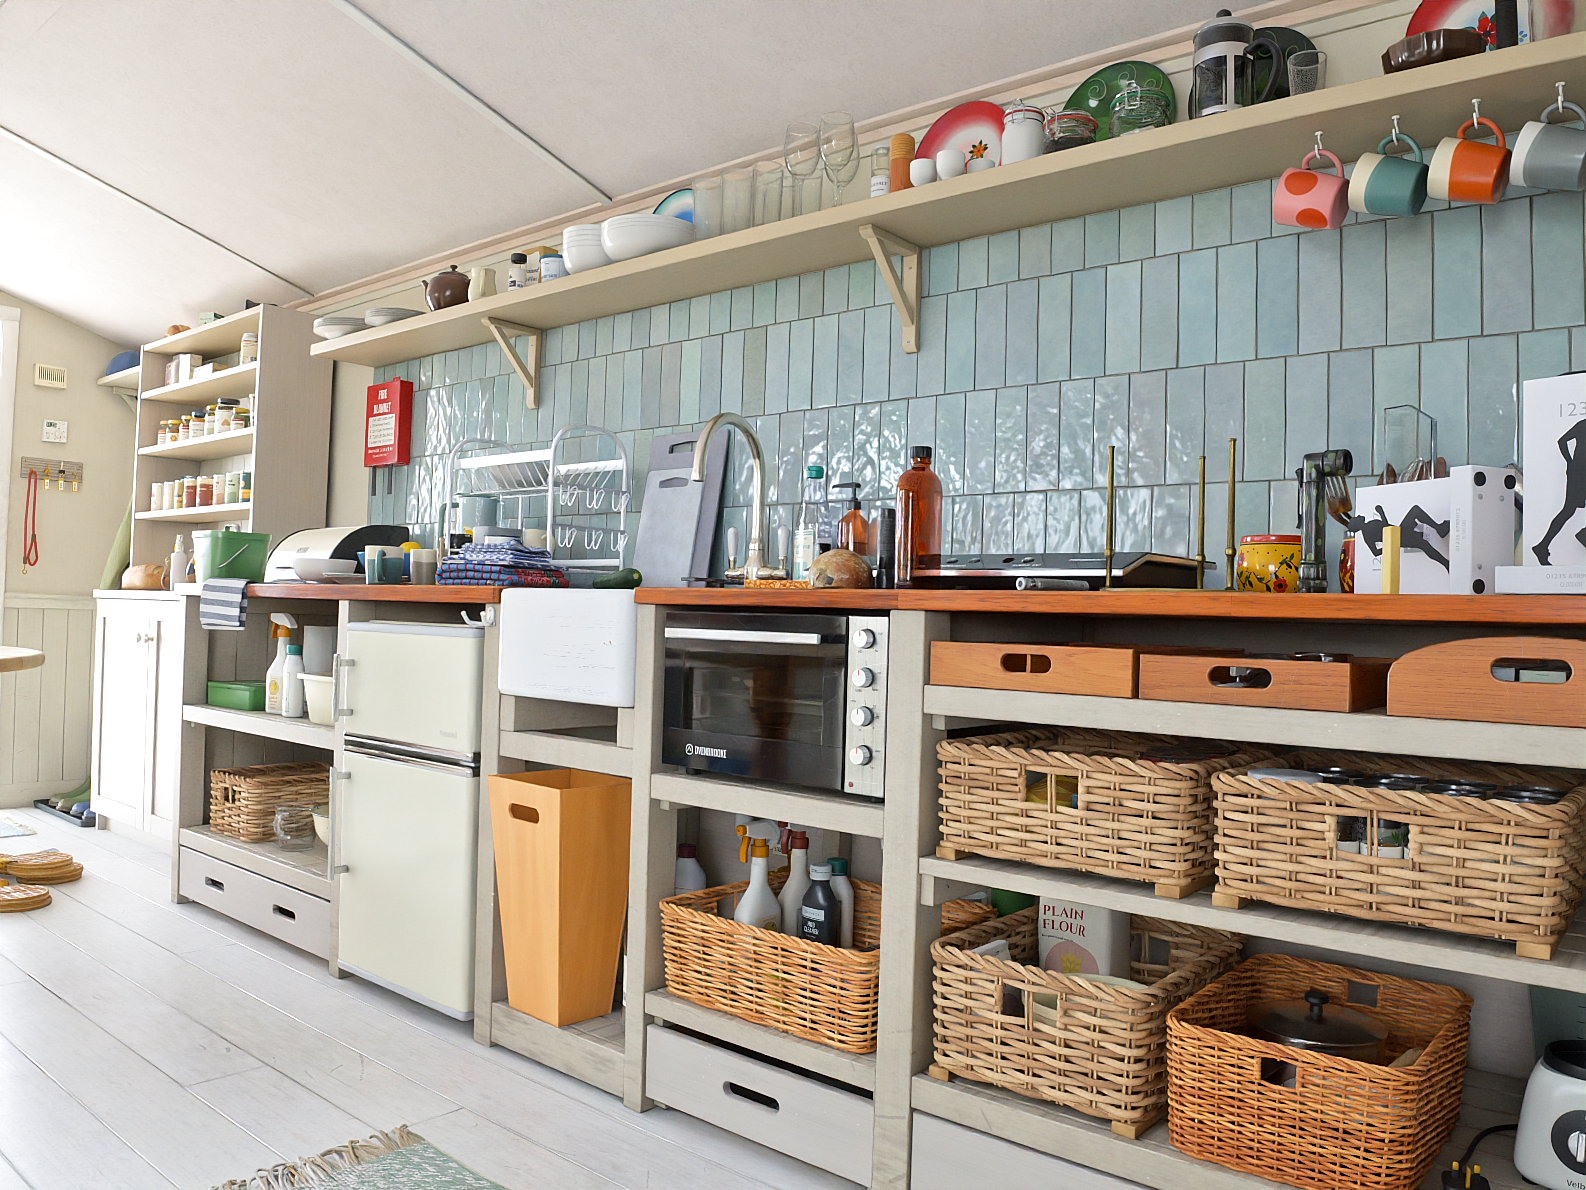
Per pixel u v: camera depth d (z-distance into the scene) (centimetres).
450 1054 219.6
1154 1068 145.1
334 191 316.8
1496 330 168.5
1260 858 134.1
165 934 289.2
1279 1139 130.9
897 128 239.0
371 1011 241.2
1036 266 218.6
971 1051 158.2
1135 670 145.2
